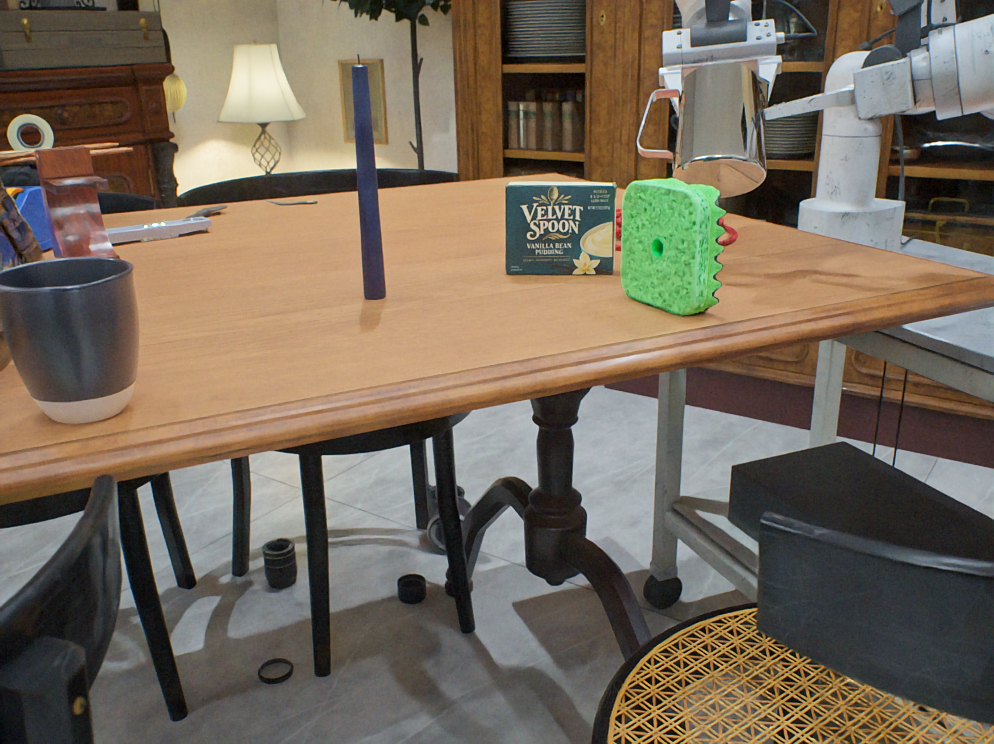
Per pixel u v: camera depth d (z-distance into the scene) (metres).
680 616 1.661
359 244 1.095
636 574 1.794
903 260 0.950
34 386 0.570
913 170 2.127
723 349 0.738
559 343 0.720
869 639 0.422
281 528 2.001
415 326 0.773
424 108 3.403
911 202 2.294
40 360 0.557
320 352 0.714
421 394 0.641
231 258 1.041
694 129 0.893
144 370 0.685
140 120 2.714
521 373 0.672
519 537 1.939
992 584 0.386
